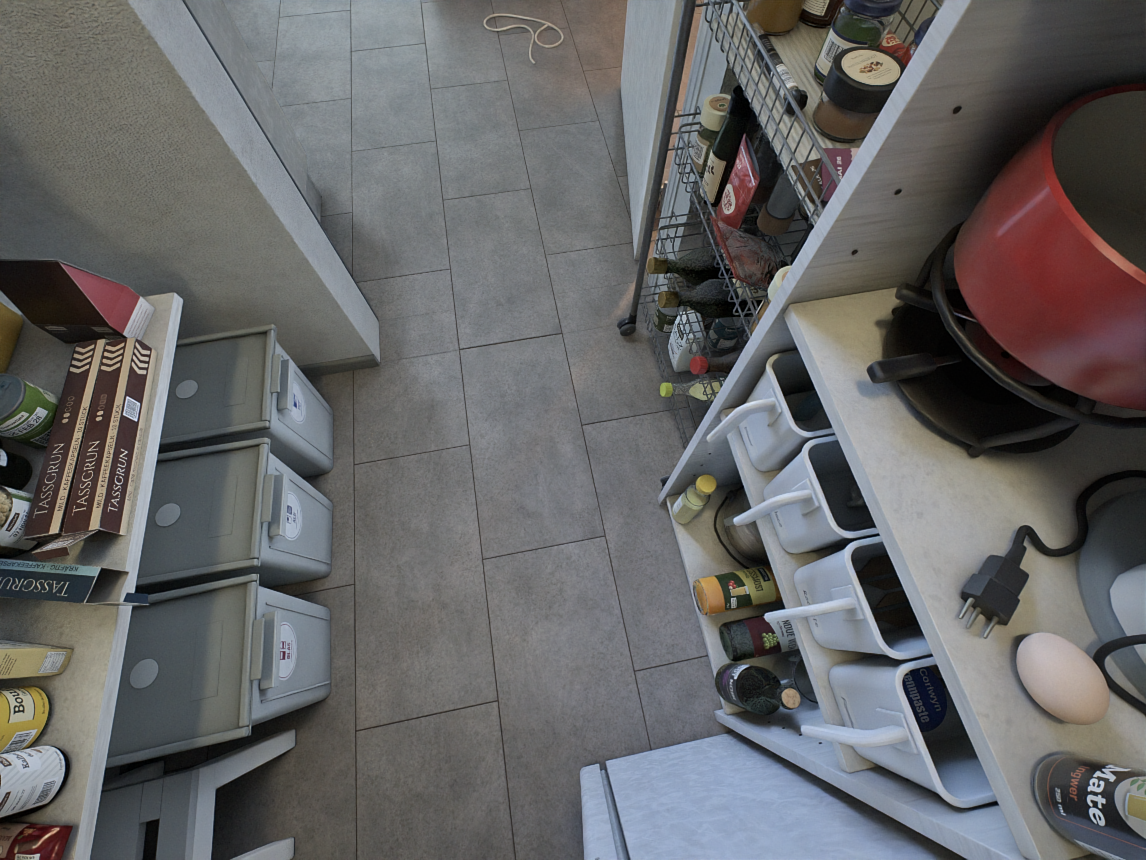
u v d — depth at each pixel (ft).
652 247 5.126
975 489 1.364
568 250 5.107
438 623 3.639
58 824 1.656
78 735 1.760
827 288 1.585
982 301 1.091
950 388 1.430
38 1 1.936
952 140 1.128
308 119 5.941
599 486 4.069
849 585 1.595
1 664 1.636
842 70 1.774
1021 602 1.243
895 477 1.378
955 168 1.210
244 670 2.504
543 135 5.830
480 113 5.991
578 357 4.577
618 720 3.387
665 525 3.938
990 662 1.187
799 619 1.974
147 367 2.332
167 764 3.280
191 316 3.591
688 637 3.602
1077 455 1.405
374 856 3.084
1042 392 1.311
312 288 3.567
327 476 4.101
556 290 4.894
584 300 4.845
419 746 3.323
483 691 3.458
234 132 2.642
